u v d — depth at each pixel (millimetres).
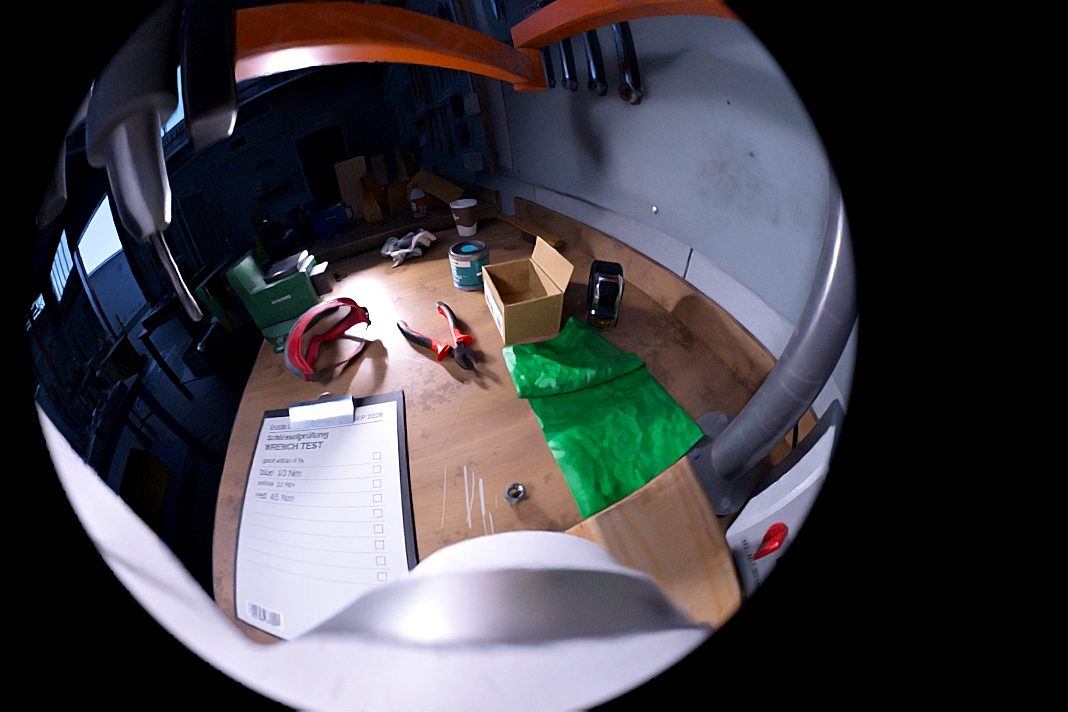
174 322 3359
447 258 612
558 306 326
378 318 462
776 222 92
